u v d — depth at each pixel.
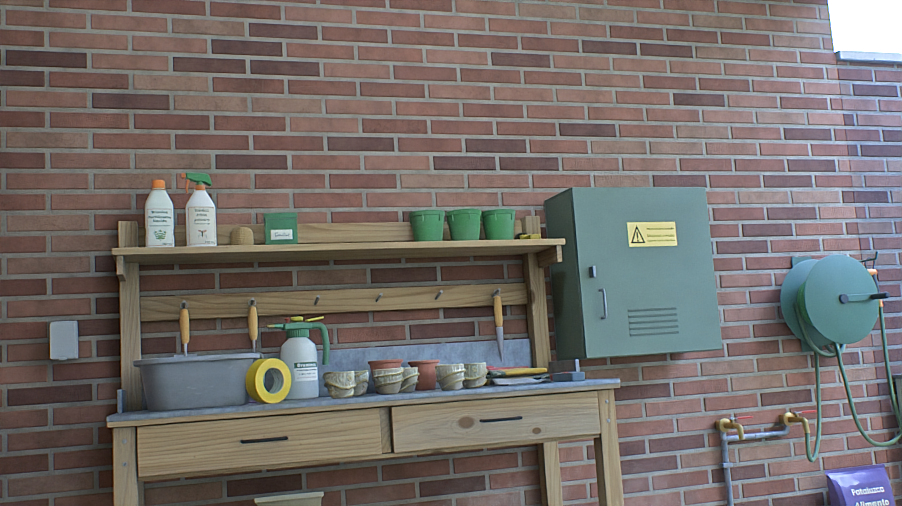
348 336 3.150
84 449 2.850
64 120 2.970
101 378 2.894
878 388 3.791
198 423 2.438
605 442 2.795
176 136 3.071
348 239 3.171
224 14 3.181
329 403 2.537
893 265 3.910
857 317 3.541
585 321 3.146
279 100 3.197
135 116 3.040
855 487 3.557
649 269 3.251
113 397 2.894
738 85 3.797
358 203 3.229
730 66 3.799
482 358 3.251
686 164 3.664
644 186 3.592
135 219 2.993
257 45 3.201
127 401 2.842
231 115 3.141
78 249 2.926
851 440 3.712
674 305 3.261
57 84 2.979
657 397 3.477
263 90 3.184
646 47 3.688
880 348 3.826
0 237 2.862
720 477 3.507
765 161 3.783
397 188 3.284
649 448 3.436
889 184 3.963
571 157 3.514
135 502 2.371
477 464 3.223
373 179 3.258
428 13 3.421
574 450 3.342
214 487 2.946
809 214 3.811
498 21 3.501
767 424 3.608
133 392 2.851
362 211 3.231
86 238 2.938
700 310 3.290
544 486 3.235
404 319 3.219
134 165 3.019
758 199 3.745
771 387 3.634
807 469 3.629
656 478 3.425
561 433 2.748
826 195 3.851
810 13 3.966
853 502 3.525
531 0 3.562
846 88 3.968
